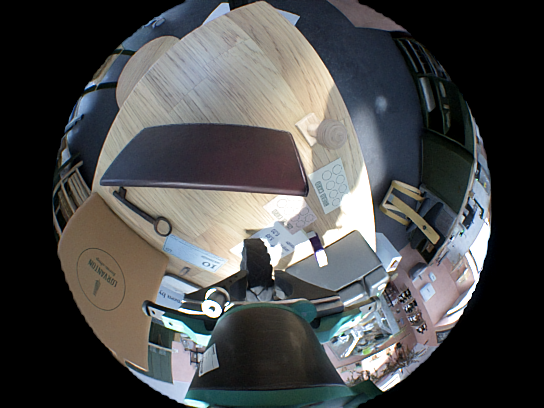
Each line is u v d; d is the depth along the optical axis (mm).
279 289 134
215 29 70
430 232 790
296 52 103
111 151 119
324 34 516
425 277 1729
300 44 96
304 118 140
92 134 525
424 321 1162
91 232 107
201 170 94
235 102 131
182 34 376
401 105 846
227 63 103
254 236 244
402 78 662
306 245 280
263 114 143
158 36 283
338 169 193
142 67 170
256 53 100
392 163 1219
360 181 211
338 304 77
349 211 245
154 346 657
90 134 508
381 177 1303
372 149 1110
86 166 652
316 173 192
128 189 159
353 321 66
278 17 68
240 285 129
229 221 220
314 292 96
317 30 495
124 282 133
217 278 314
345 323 65
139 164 85
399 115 911
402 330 2015
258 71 114
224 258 270
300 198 212
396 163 1224
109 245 138
